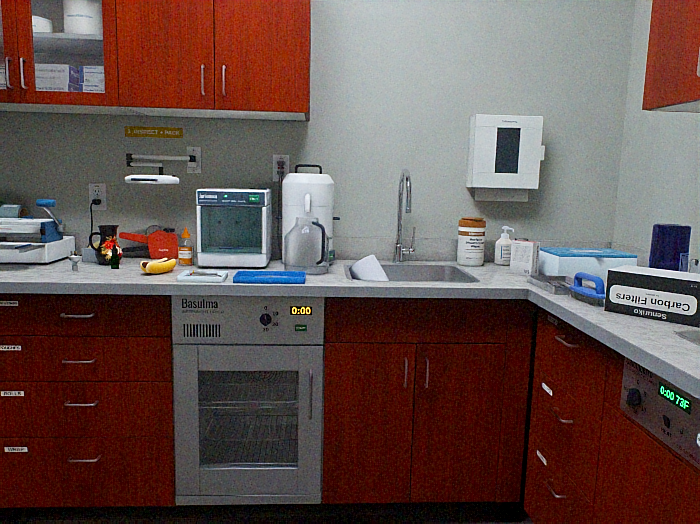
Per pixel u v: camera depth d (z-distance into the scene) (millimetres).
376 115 2411
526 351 1997
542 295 1809
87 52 2235
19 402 1909
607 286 1596
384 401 1991
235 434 2419
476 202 2494
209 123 2373
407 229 2492
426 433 2019
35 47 2167
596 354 1533
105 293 1831
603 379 1494
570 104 2457
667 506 1217
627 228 2442
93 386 1917
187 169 2383
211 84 2035
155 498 1991
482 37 2391
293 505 2114
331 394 1975
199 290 1849
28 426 1923
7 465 1939
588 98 2458
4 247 1985
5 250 2110
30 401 1911
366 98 2398
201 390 2241
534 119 2349
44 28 2098
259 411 2492
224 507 2098
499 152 2464
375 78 2388
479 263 2388
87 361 1870
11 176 2354
